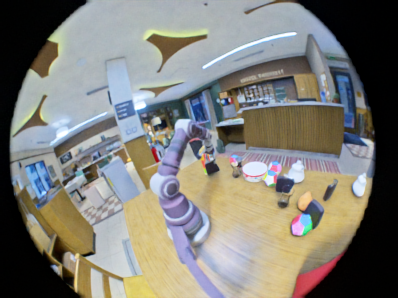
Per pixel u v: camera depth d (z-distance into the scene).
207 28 1.050
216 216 0.393
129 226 0.412
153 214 0.487
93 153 4.178
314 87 1.287
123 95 1.453
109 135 4.737
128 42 0.909
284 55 1.653
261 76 2.903
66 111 1.441
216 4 0.405
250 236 0.252
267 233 0.230
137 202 0.613
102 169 1.545
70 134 3.028
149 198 0.635
